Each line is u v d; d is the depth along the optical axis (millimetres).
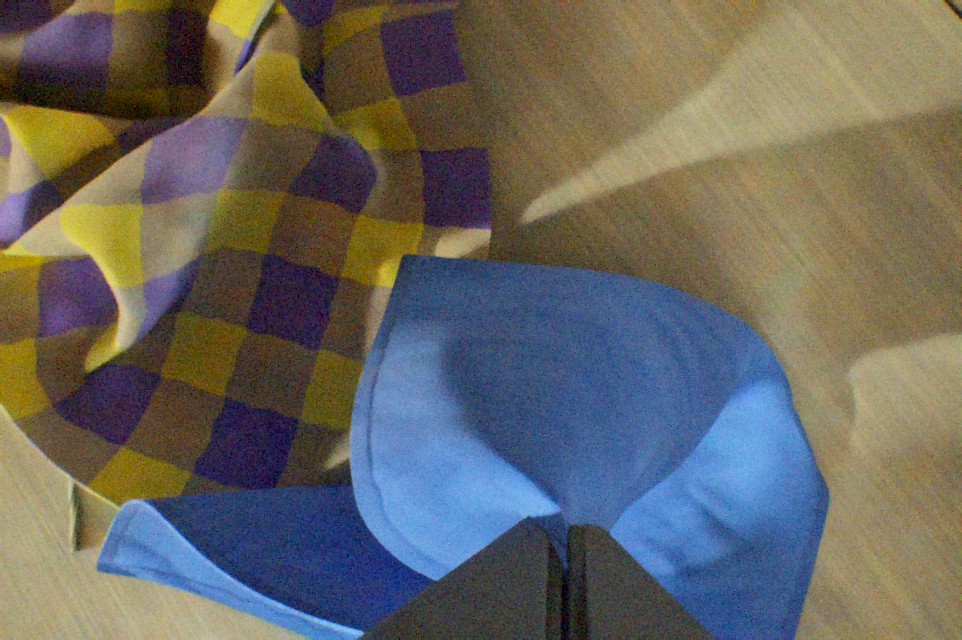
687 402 252
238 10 308
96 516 319
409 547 145
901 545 311
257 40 310
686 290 330
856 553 311
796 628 305
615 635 100
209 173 294
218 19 316
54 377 321
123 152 316
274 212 322
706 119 342
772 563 310
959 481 315
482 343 196
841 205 334
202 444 319
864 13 348
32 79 314
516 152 341
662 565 310
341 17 336
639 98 344
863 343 325
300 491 283
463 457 141
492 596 106
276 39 300
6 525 319
